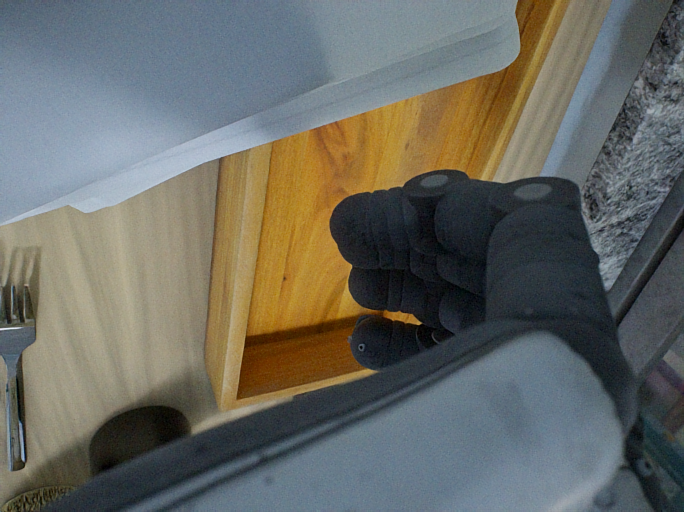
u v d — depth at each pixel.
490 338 0.073
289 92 0.168
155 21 0.146
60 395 0.352
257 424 0.065
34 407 0.349
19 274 0.283
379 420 0.064
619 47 0.352
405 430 0.062
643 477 0.088
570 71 0.360
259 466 0.059
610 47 0.357
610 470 0.067
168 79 0.157
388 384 0.069
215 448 0.062
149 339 0.353
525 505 0.061
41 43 0.146
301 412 0.066
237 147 0.203
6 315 0.289
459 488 0.059
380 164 0.326
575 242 0.100
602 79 0.367
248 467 0.059
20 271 0.282
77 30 0.145
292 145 0.291
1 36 0.142
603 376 0.072
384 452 0.060
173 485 0.058
